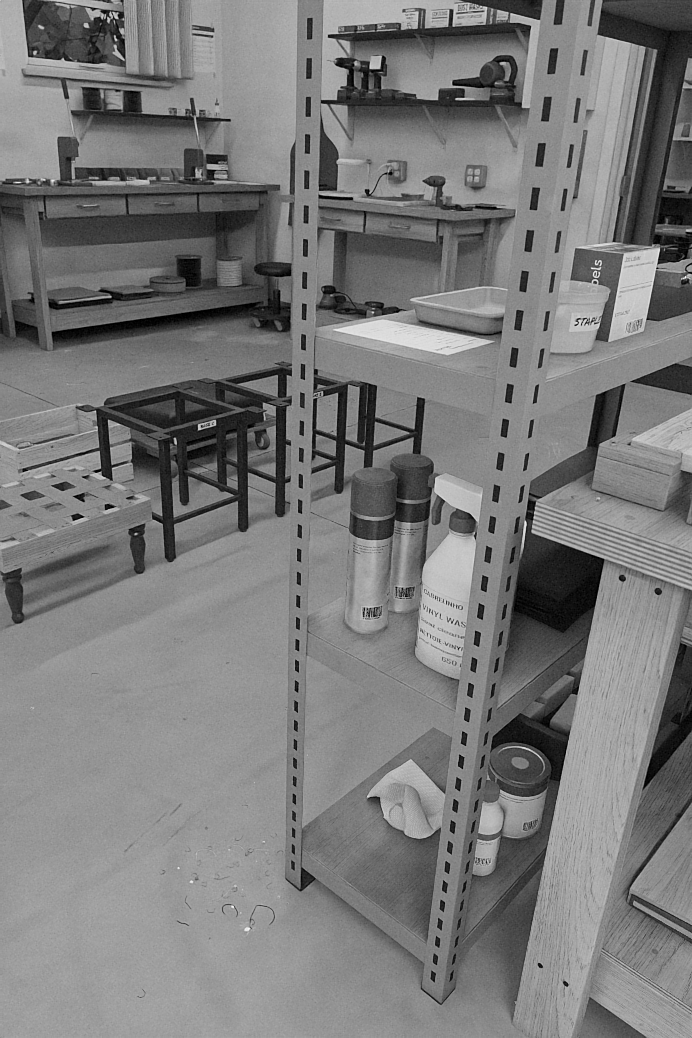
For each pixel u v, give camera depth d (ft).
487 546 3.077
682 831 4.178
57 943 4.367
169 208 16.905
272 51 17.872
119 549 8.502
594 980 3.758
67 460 9.327
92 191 15.348
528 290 2.661
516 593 4.153
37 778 5.468
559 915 3.614
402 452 11.485
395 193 16.812
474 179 15.323
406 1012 4.093
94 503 7.596
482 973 4.302
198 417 10.284
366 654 3.822
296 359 3.471
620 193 14.264
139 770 5.572
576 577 4.223
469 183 15.425
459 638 3.574
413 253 16.945
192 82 18.549
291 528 3.820
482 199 15.540
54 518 7.269
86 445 9.457
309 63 2.978
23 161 16.326
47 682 6.418
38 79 16.046
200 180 17.432
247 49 18.328
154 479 10.252
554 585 4.126
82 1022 3.986
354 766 5.688
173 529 8.169
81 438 9.376
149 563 8.251
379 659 3.790
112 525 7.511
